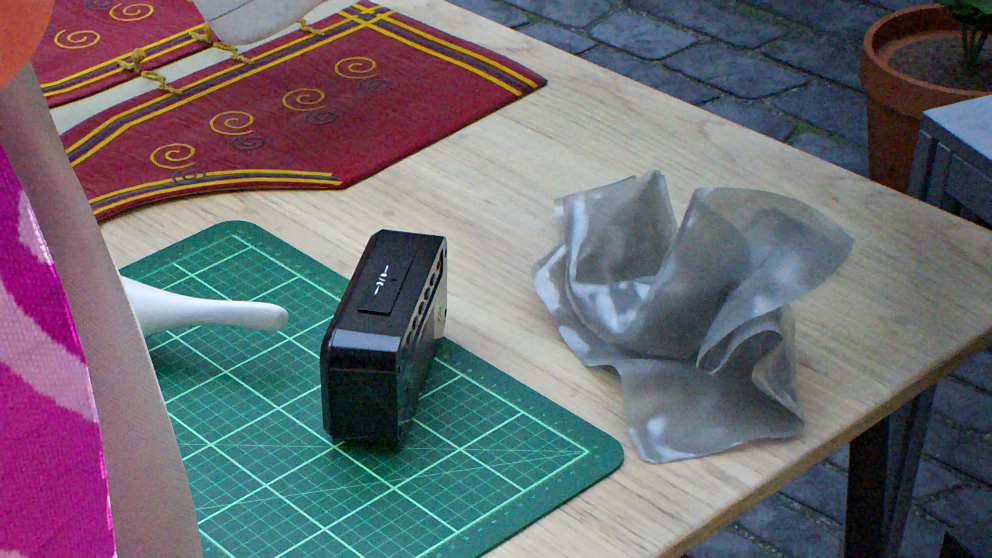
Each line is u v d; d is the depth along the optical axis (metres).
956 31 2.482
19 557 0.185
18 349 0.176
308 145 1.265
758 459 0.967
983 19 2.274
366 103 1.310
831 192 1.181
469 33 1.404
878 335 1.051
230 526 0.946
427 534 0.931
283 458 0.989
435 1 1.455
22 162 0.297
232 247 1.168
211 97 1.336
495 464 0.974
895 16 2.454
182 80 1.361
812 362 1.034
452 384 1.034
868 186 1.184
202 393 1.042
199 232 1.186
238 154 1.260
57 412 0.183
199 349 1.078
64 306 0.179
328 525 0.942
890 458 1.560
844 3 3.064
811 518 2.023
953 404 2.167
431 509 0.947
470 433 0.997
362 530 0.937
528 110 1.298
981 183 1.340
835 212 1.161
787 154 1.224
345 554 0.923
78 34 1.438
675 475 0.961
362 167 1.239
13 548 0.184
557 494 0.950
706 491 0.949
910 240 1.129
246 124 1.299
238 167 1.244
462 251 1.152
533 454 0.978
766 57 2.931
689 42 2.978
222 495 0.967
